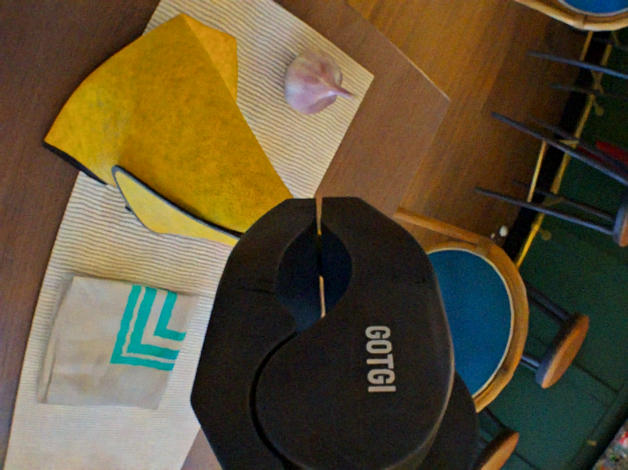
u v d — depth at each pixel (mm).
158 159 254
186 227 267
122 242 369
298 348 111
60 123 291
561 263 2307
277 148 428
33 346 348
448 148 1844
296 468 89
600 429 1945
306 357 109
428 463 98
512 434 1795
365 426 93
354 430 92
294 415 96
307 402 99
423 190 1856
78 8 266
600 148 2132
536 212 2459
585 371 2084
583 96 2345
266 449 89
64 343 364
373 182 534
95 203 340
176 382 473
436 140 1773
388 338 112
